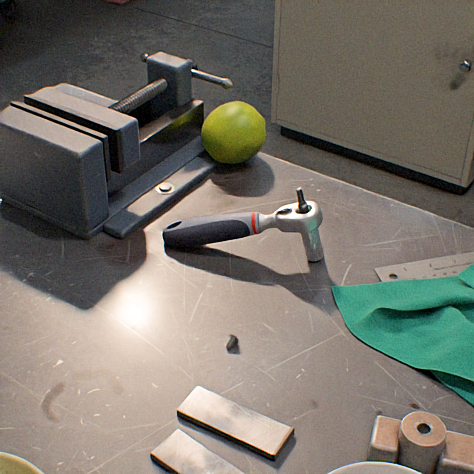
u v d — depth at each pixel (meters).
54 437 0.646
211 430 0.650
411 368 0.705
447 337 0.715
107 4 3.656
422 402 0.675
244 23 3.498
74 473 0.619
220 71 3.143
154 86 0.940
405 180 2.559
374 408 0.670
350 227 0.863
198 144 0.973
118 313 0.758
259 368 0.704
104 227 0.850
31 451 0.635
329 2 2.394
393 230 0.859
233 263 0.815
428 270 0.804
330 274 0.803
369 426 0.655
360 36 2.391
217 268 0.809
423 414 0.620
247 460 0.629
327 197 0.906
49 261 0.817
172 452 0.627
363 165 2.626
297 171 0.946
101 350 0.720
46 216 0.863
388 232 0.856
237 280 0.795
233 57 3.239
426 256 0.825
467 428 0.654
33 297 0.775
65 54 3.255
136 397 0.678
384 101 2.451
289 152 2.686
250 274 0.802
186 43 3.339
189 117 0.957
